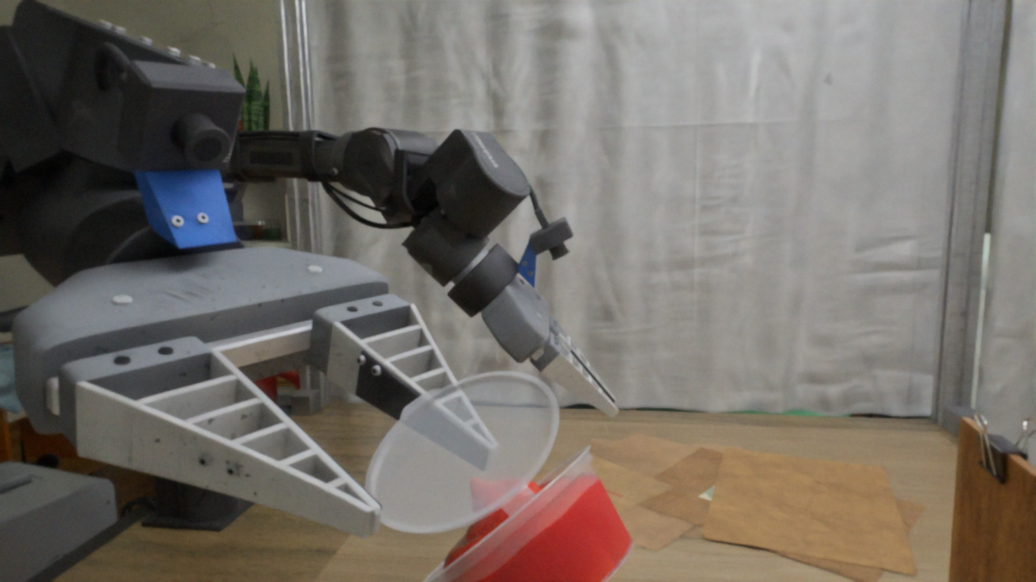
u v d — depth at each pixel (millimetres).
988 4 1000
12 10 2953
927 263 1103
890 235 1111
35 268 302
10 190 300
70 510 1866
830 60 1089
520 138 1166
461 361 1238
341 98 1195
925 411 1142
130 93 240
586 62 1135
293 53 1139
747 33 1087
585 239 1183
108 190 290
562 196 1159
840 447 1009
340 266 293
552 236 579
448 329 1226
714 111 1114
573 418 1154
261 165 670
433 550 737
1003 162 1003
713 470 924
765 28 1090
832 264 1123
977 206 1033
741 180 1120
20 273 2991
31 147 285
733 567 696
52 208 288
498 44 1146
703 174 1134
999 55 999
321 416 1187
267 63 3098
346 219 1222
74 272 264
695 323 1167
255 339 249
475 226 560
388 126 1195
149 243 263
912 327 1119
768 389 1166
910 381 1133
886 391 1146
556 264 1175
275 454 200
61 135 285
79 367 200
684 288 1165
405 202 571
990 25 1001
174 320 228
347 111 1192
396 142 580
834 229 1116
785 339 1147
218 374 221
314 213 1201
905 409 1140
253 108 2928
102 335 211
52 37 283
